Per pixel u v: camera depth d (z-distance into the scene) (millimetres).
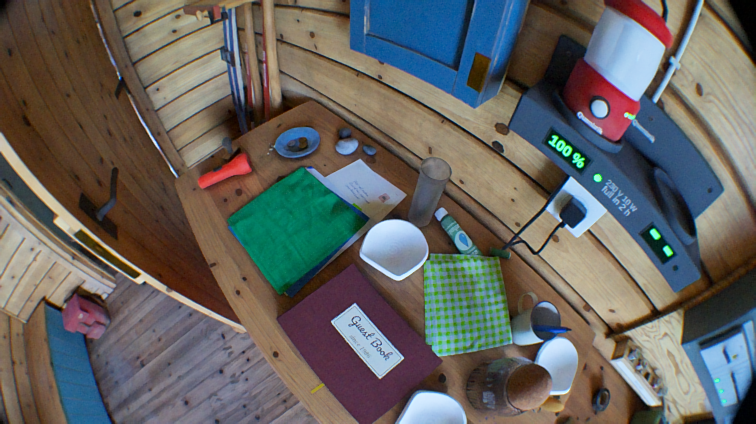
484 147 439
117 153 491
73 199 236
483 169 466
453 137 479
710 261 120
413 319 417
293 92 875
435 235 510
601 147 179
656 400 192
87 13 290
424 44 305
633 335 287
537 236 439
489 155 435
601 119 166
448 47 282
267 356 368
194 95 998
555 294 435
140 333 1023
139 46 617
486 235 513
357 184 573
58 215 199
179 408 835
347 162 613
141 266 416
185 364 986
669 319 202
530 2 211
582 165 200
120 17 456
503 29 214
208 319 1148
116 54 545
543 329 338
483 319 410
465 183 526
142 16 535
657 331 230
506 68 298
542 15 211
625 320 311
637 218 164
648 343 252
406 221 487
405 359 356
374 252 467
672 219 127
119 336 975
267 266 455
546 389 214
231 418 869
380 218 527
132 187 537
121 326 1014
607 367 368
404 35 317
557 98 205
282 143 628
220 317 764
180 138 1083
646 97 152
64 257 722
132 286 1178
